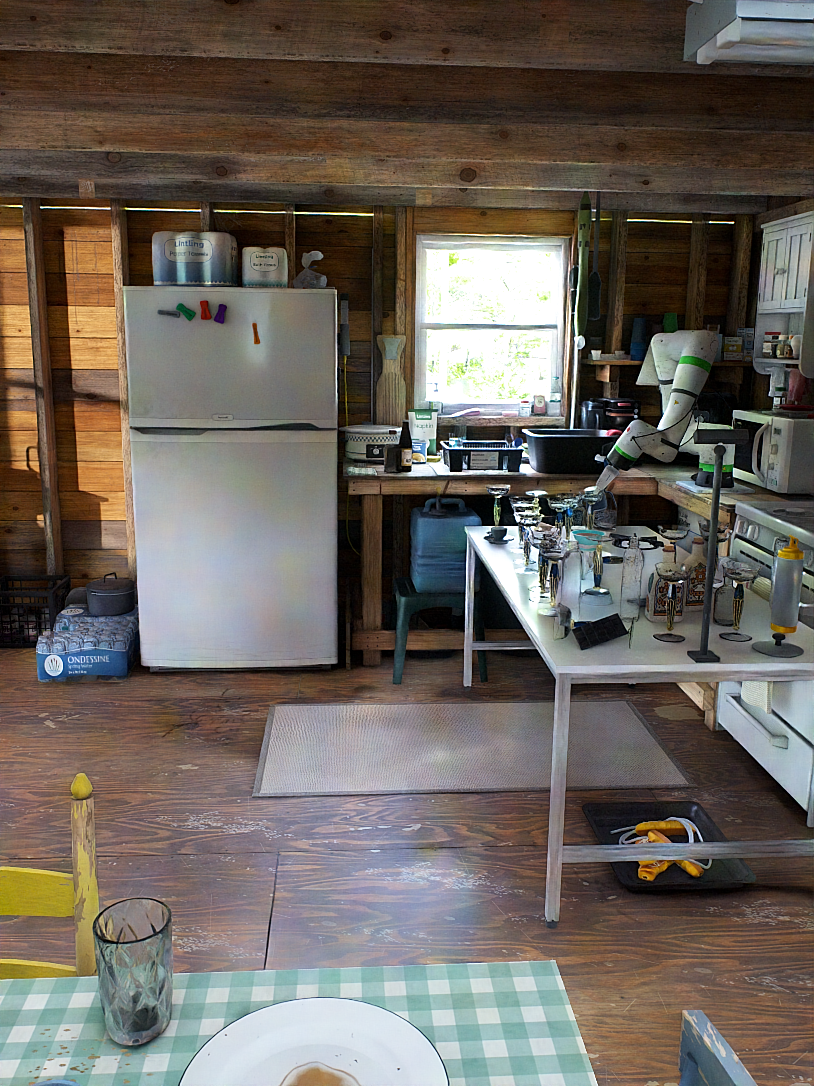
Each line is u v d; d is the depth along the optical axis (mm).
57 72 2702
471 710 3865
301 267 4796
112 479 4948
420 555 4125
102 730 3634
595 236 4615
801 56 1313
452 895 2587
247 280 4170
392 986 1092
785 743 3048
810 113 2873
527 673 4318
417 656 4486
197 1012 1046
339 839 2868
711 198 4682
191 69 2725
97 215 4677
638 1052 2024
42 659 4084
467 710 3864
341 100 2771
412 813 3031
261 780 3230
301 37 2171
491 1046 1001
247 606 4123
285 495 4044
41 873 1142
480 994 1081
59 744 3505
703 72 2276
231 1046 972
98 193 4475
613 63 2231
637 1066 1985
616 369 4738
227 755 3432
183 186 4496
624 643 2465
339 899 2561
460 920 2476
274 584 4117
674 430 3683
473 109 2802
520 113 2814
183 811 3024
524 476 4239
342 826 2944
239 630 4142
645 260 4911
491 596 4530
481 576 4604
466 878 2669
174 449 3974
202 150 3339
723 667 2320
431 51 2197
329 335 3944
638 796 3164
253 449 3986
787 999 2194
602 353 4995
